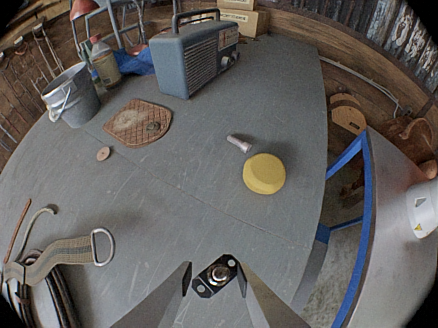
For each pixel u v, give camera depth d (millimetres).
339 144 1307
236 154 275
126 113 332
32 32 389
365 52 581
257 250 193
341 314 125
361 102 874
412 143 487
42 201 210
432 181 123
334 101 840
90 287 145
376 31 437
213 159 270
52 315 88
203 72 332
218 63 372
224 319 141
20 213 183
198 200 232
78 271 155
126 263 176
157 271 175
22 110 689
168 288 64
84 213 210
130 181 246
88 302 130
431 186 122
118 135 296
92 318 115
